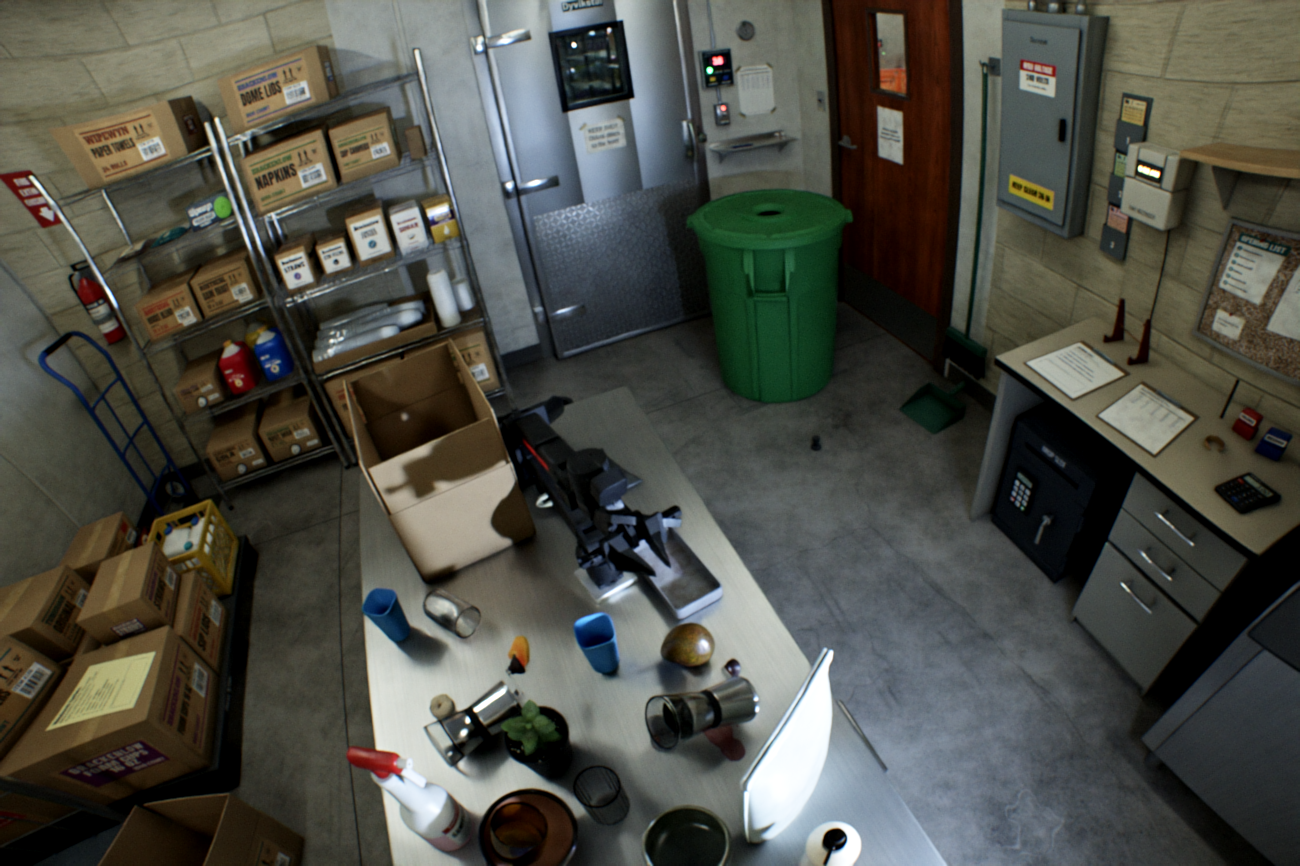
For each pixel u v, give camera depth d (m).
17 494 2.038
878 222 3.201
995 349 2.672
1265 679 1.016
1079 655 1.762
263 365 2.713
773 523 2.482
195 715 1.668
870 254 3.373
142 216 2.433
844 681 1.888
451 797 0.796
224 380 2.786
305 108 2.205
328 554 2.617
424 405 1.458
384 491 1.110
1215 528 1.216
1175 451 1.430
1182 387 1.635
